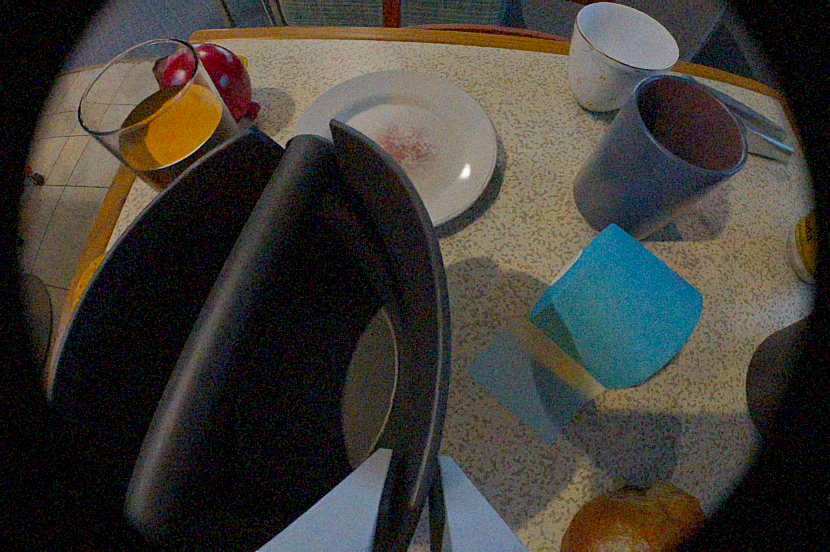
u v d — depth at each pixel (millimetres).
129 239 118
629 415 217
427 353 87
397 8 552
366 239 166
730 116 198
